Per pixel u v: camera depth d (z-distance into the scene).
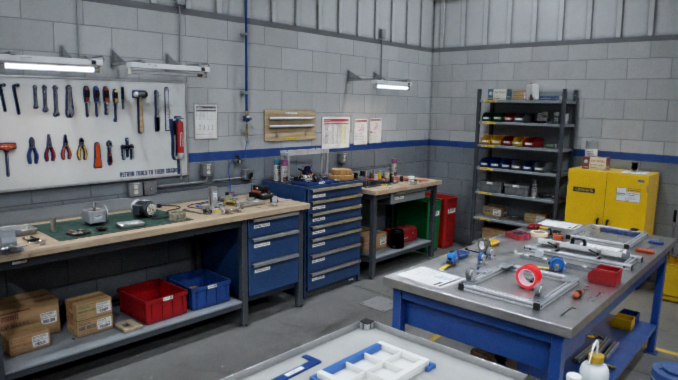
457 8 6.506
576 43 5.569
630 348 3.296
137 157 4.036
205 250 4.439
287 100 5.098
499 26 6.165
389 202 5.370
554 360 2.175
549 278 2.701
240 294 4.069
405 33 6.374
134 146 4.007
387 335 1.862
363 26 5.809
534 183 5.716
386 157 6.338
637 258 3.016
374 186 5.382
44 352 3.127
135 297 3.615
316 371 1.597
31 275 3.580
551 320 2.161
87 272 3.870
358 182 5.058
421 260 6.004
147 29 3.985
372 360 1.642
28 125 3.441
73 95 3.631
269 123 4.955
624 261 3.030
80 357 3.179
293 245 4.372
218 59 4.479
